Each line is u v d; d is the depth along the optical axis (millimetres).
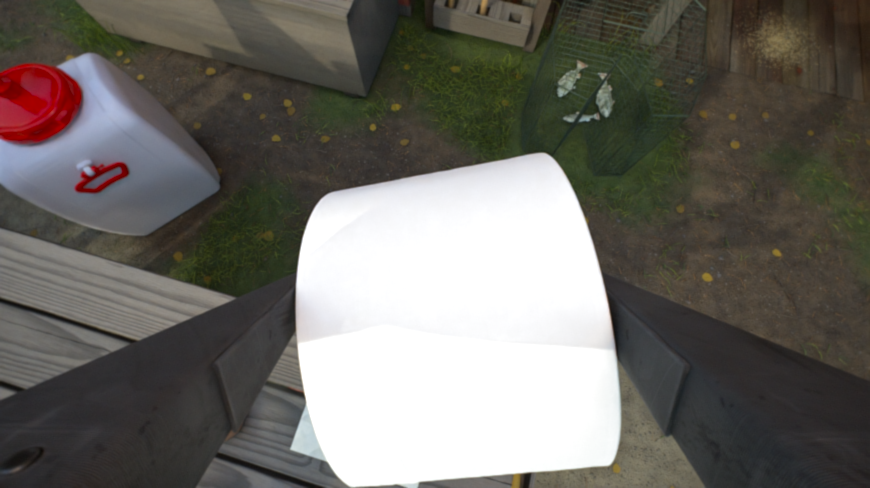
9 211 1429
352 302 113
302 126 1548
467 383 107
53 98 936
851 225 1451
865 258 1411
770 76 1651
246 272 1368
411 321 109
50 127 940
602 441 111
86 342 511
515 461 119
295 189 1464
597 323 102
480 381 106
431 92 1608
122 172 1083
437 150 1526
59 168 990
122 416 62
